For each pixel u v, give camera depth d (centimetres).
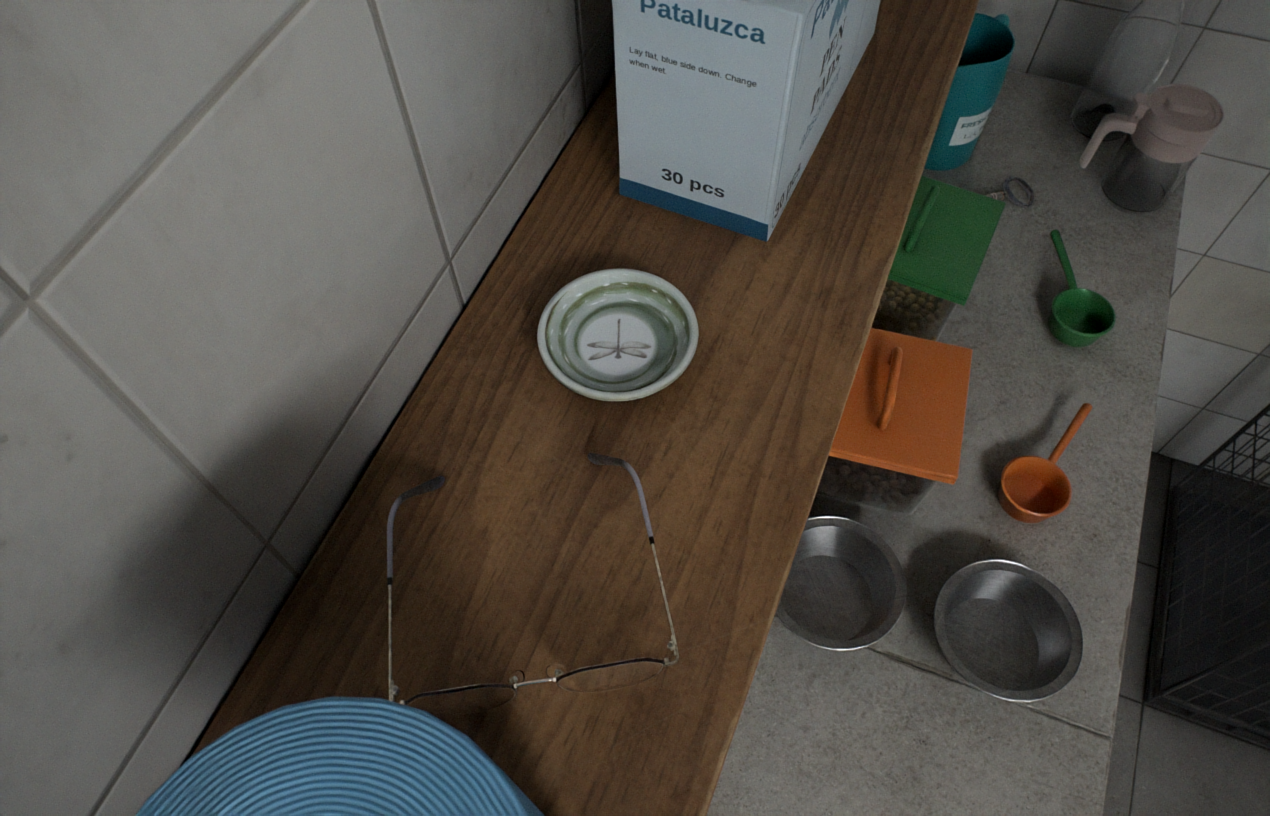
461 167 51.4
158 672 39.7
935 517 97.9
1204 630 178.5
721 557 47.8
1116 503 97.9
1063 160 124.8
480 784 22.6
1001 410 104.5
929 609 92.7
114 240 29.9
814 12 46.6
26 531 30.3
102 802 38.8
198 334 35.3
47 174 26.7
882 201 60.4
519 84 54.9
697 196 58.3
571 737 43.3
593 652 45.4
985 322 111.0
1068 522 97.0
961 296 97.2
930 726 86.7
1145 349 108.1
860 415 89.9
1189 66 128.2
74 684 34.9
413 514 49.7
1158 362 107.1
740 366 54.0
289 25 34.4
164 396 34.6
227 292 36.1
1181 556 186.6
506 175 57.5
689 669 44.8
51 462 30.4
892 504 97.4
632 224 60.2
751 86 49.3
